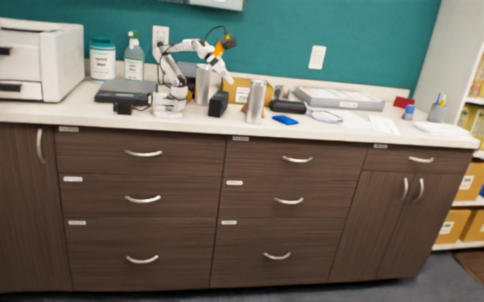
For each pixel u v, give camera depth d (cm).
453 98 163.3
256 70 169.3
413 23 174.5
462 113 164.5
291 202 132.4
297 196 135.6
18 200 113.6
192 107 129.2
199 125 112.7
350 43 172.8
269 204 134.6
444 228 197.2
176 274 140.7
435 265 198.0
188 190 124.8
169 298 151.6
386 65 181.8
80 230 123.2
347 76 180.2
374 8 167.4
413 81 189.1
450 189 150.5
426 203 151.1
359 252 155.9
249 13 157.3
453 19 163.8
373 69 181.4
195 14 153.1
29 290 130.5
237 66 166.7
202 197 127.2
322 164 131.3
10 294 139.2
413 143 132.8
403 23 173.5
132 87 130.1
